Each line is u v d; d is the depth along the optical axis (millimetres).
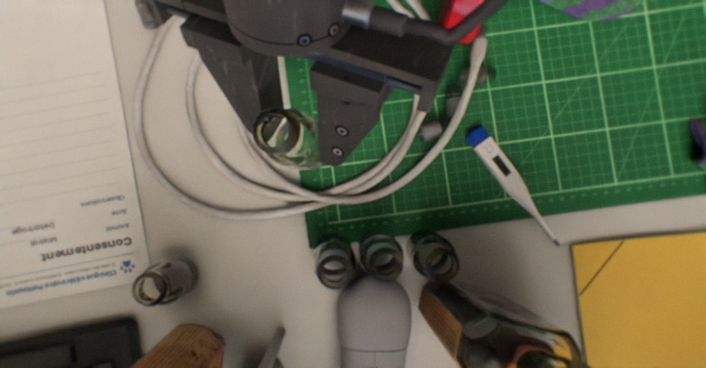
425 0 381
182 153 378
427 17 373
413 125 363
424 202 374
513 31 380
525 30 380
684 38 380
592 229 376
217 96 380
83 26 380
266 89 242
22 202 375
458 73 378
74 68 379
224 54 207
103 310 373
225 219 376
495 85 378
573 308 374
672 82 378
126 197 375
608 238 376
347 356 340
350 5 172
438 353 372
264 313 373
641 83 378
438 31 167
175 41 382
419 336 373
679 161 376
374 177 368
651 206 377
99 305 373
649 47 379
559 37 380
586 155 376
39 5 381
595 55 379
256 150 378
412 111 372
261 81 232
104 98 378
